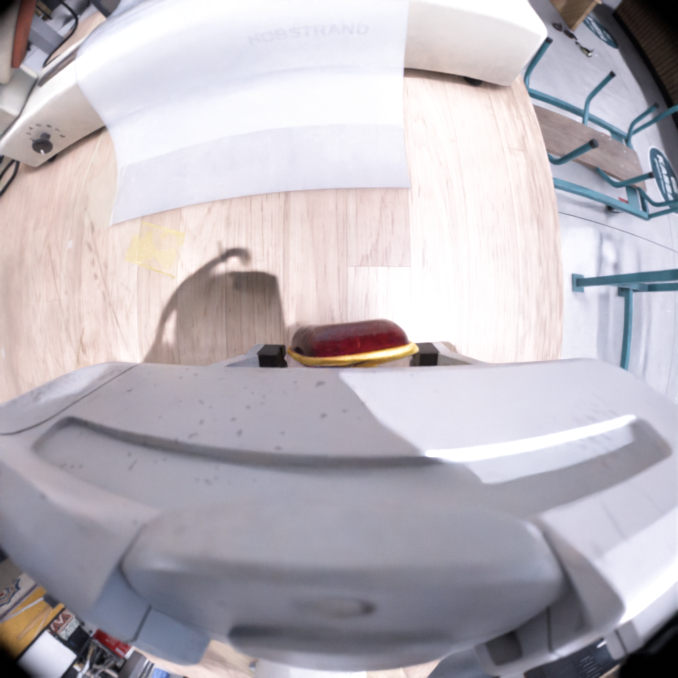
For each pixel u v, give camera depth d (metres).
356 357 0.092
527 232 0.150
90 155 0.162
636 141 0.812
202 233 0.163
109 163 0.162
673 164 0.772
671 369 0.934
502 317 0.156
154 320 0.170
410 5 0.078
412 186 0.153
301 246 0.160
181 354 0.171
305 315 0.163
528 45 0.082
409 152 0.150
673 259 0.870
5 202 0.174
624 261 0.922
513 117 0.141
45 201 0.169
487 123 0.144
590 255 0.942
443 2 0.071
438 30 0.093
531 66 0.566
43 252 0.173
